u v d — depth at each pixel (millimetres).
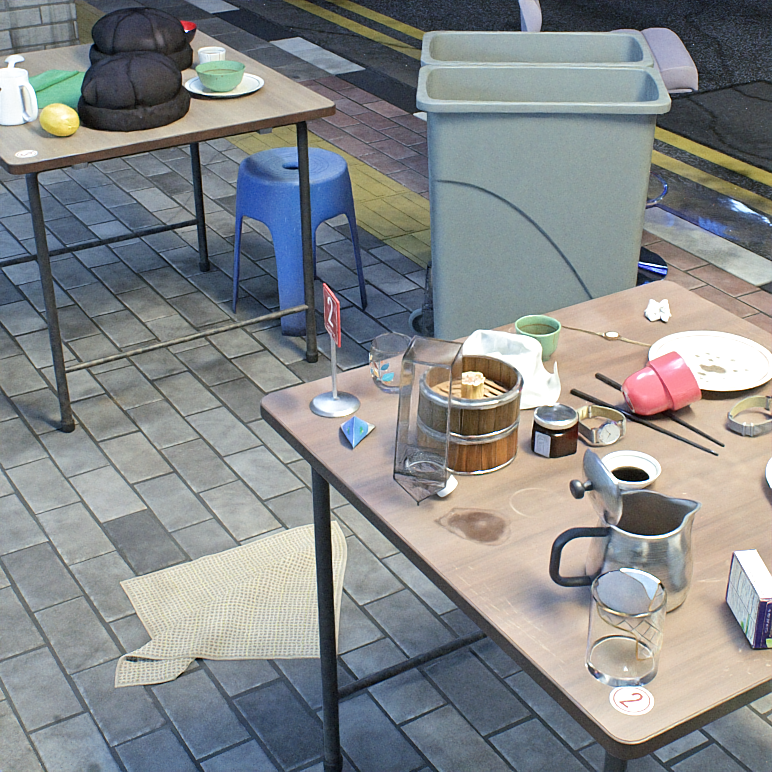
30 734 2301
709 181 4608
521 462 1773
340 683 2410
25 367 3448
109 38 3285
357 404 1895
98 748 2269
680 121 5167
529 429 1846
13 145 2869
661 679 1405
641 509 1555
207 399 3303
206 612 2564
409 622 2560
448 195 2882
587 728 1366
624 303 2193
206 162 4782
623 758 1336
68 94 3179
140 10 3345
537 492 1711
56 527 2829
